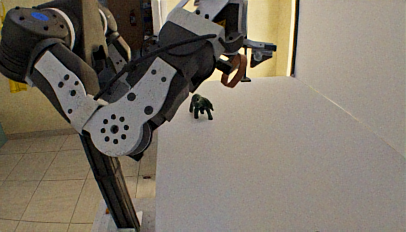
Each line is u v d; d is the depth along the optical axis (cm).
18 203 136.1
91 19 40.8
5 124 210.0
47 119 217.0
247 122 84.1
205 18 25.1
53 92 24.5
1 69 24.9
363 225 40.0
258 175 58.4
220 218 46.8
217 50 28.4
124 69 24.4
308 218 44.4
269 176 57.8
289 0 176.9
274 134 75.9
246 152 67.8
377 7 61.1
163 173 60.7
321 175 56.2
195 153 68.5
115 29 56.5
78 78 25.0
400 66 56.8
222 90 113.9
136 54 596.7
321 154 64.3
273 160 63.6
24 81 27.2
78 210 137.1
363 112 77.7
